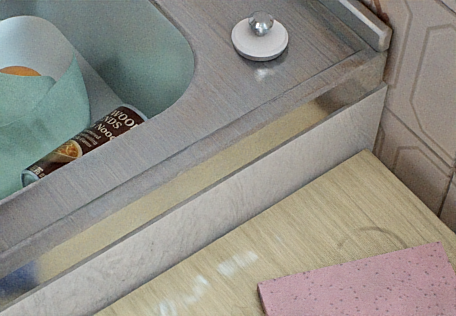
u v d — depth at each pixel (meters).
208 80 0.815
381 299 0.796
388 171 0.889
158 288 0.810
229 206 0.834
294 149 0.844
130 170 0.757
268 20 0.816
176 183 0.759
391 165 0.932
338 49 0.840
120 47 0.955
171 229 0.800
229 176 0.808
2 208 0.733
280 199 0.883
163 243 0.805
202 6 0.867
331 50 0.839
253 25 0.816
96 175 0.753
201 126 0.785
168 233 0.801
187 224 0.810
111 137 0.880
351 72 0.820
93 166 0.758
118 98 0.994
